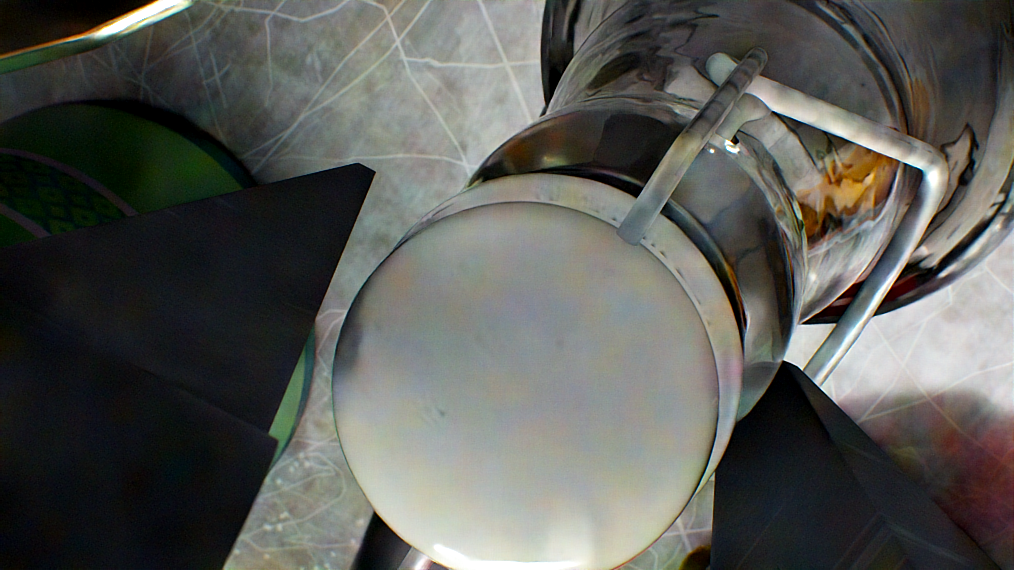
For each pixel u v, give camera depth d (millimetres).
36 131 352
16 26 294
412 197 367
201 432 77
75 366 76
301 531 393
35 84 383
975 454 348
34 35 284
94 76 379
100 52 377
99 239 106
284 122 370
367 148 367
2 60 282
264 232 121
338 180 138
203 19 369
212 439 77
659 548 371
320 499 389
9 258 98
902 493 135
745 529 146
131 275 104
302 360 373
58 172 334
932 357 346
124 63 376
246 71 369
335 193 135
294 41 365
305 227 125
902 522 129
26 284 96
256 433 80
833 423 142
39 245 101
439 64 358
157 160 355
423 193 366
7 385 74
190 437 76
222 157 371
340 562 392
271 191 128
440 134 362
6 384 74
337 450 385
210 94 373
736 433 154
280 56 367
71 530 72
